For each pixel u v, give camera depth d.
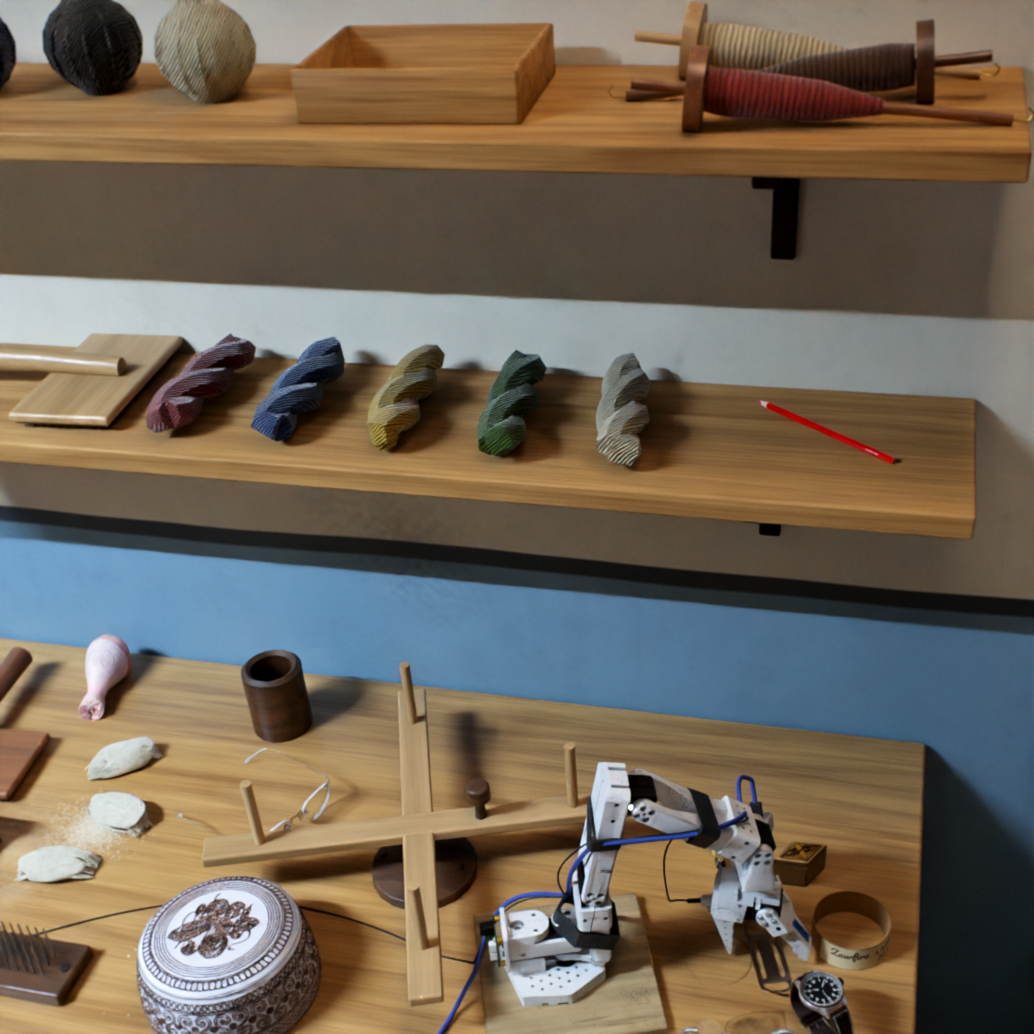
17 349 1.512
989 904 1.800
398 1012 1.389
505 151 1.121
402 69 1.143
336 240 1.461
